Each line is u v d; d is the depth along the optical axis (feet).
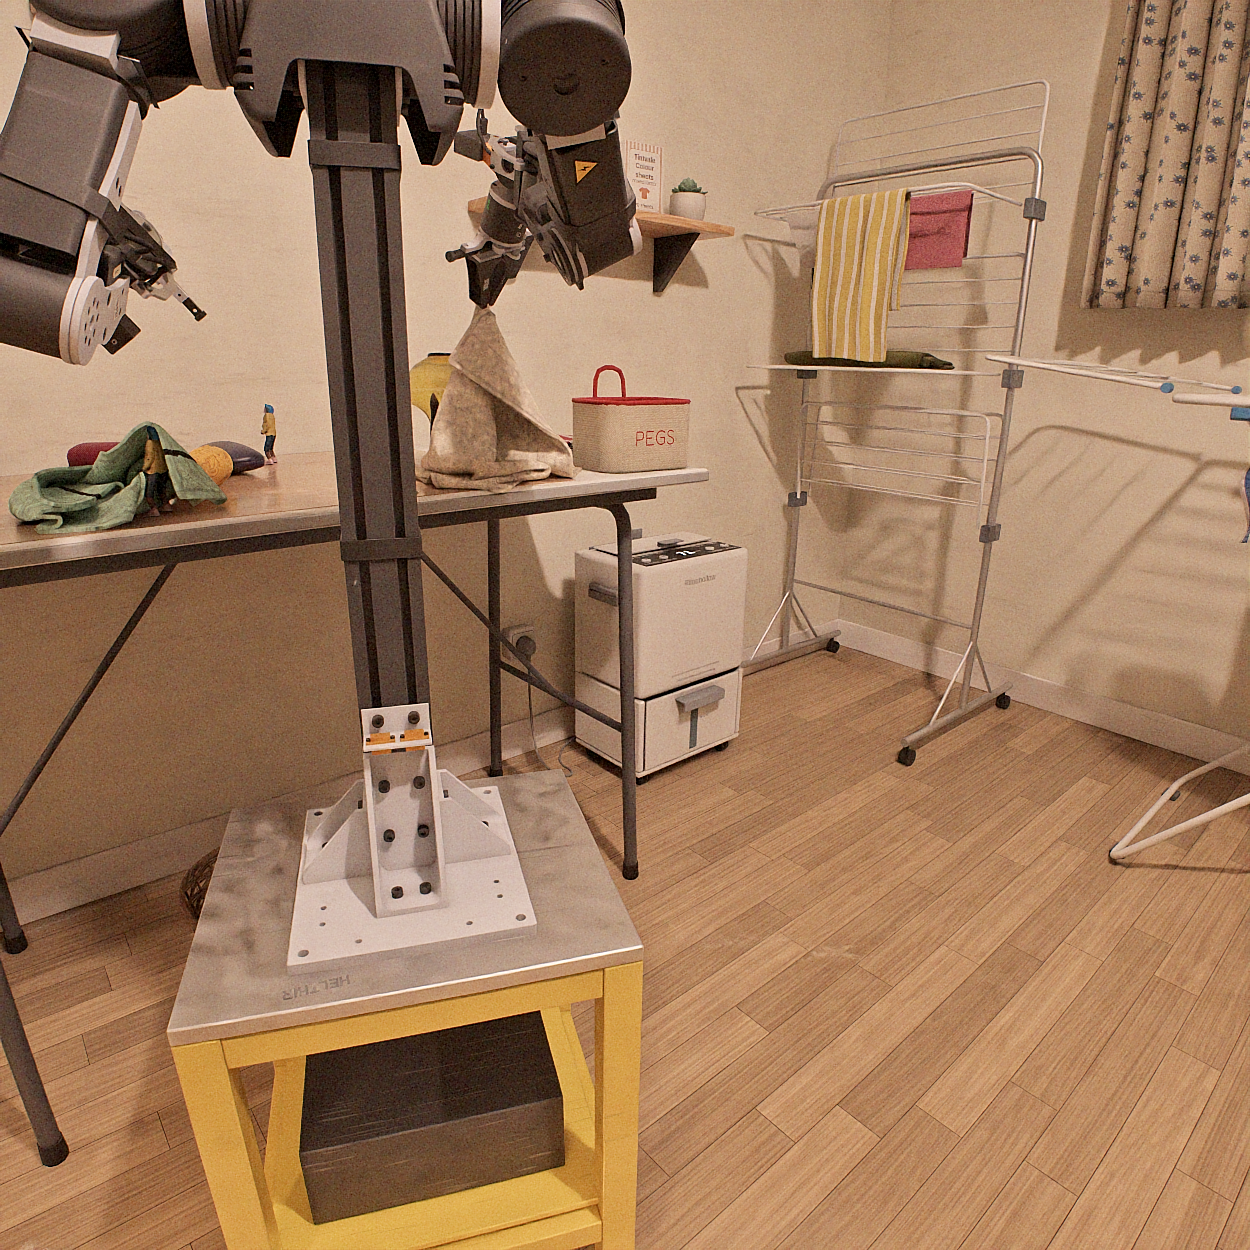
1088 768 6.353
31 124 1.491
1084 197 6.347
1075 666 7.188
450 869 2.398
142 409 4.155
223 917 2.202
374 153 1.787
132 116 1.619
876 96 7.369
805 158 6.952
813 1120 3.316
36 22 1.479
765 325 7.147
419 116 2.021
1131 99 5.478
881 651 8.724
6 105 3.440
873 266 5.599
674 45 5.756
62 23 1.493
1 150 1.463
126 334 2.372
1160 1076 3.494
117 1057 3.512
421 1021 2.014
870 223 5.532
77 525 2.544
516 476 3.532
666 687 5.834
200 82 1.722
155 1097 3.323
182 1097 3.332
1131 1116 3.298
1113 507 6.680
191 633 4.609
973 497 7.625
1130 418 6.440
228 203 4.166
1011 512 7.370
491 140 2.841
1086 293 6.078
